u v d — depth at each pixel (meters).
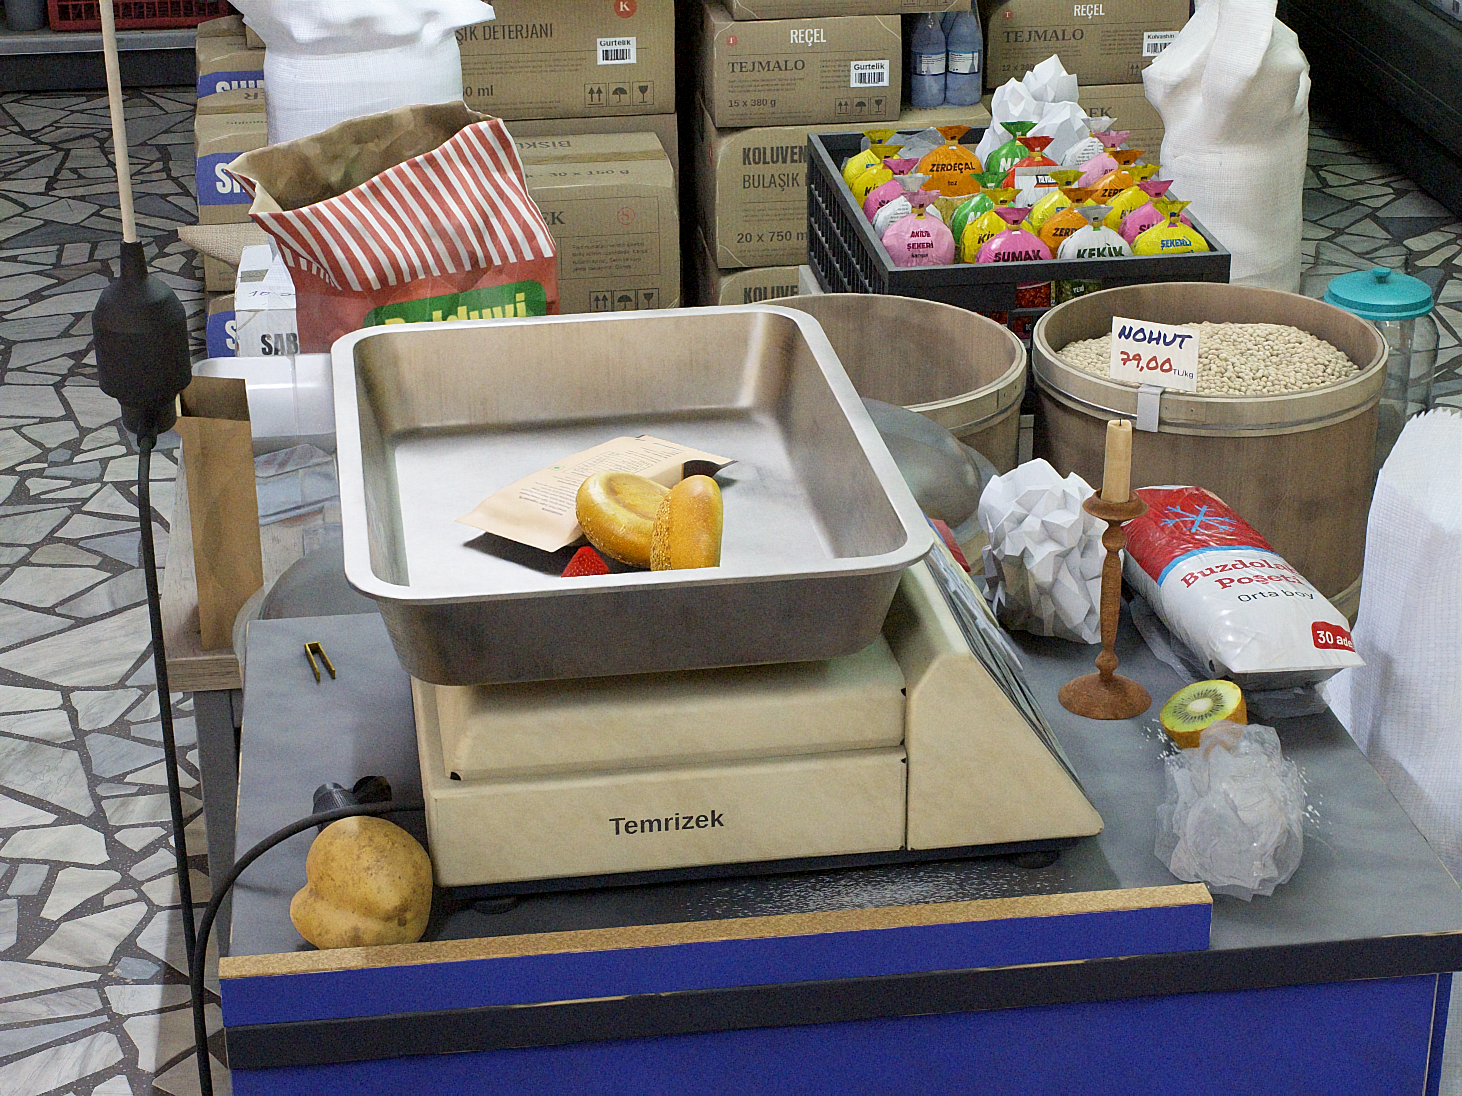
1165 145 3.548
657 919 1.550
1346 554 2.903
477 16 3.525
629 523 1.572
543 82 4.391
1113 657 1.774
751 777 1.528
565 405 1.808
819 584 1.460
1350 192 5.592
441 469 1.738
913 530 1.488
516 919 1.551
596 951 1.466
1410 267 5.160
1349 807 1.659
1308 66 3.661
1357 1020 1.573
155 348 1.604
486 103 4.394
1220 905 1.559
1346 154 5.842
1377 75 5.587
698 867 1.555
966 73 4.443
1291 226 3.599
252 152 3.193
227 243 3.864
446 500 1.693
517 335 1.795
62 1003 2.955
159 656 1.603
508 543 1.634
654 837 1.535
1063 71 3.606
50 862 3.225
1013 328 3.218
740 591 1.455
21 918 3.113
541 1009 1.476
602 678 1.542
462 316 3.239
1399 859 1.603
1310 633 1.745
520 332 1.795
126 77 6.374
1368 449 2.884
